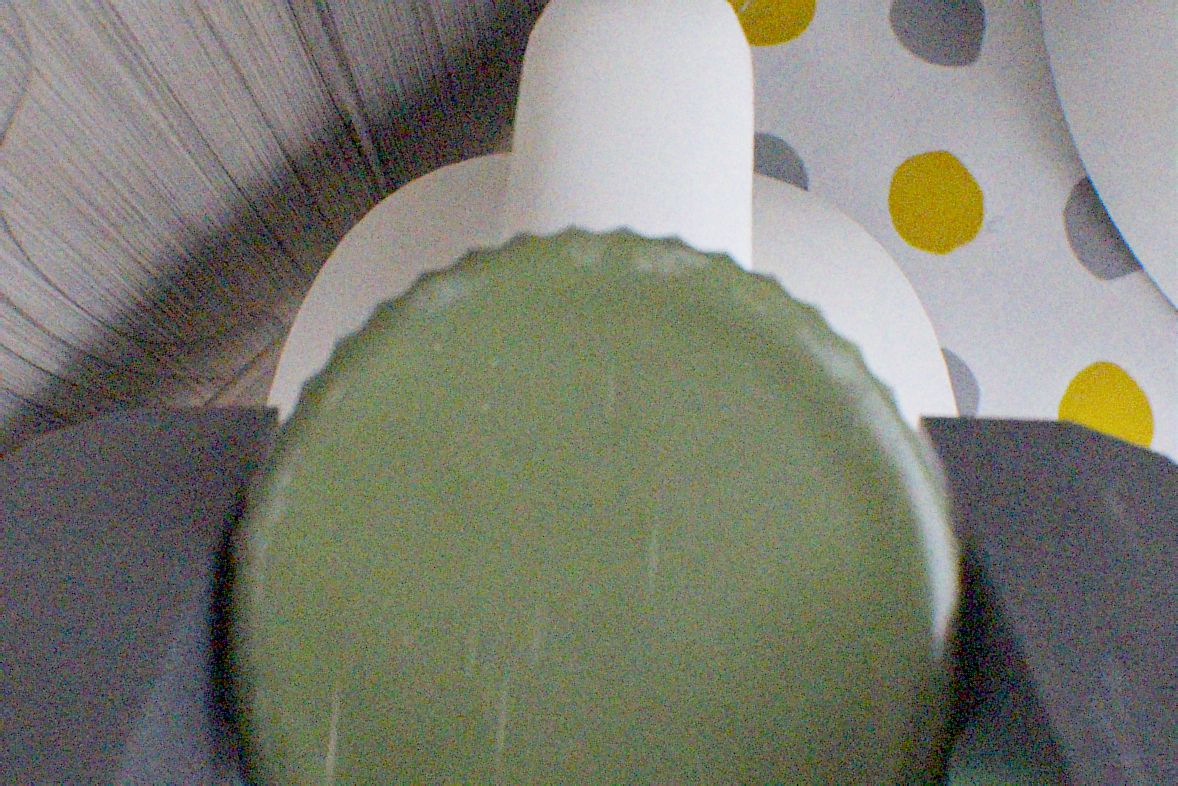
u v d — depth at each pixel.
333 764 0.080
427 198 0.171
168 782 0.074
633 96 0.114
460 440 0.082
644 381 0.083
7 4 0.195
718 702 0.080
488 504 0.082
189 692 0.078
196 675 0.079
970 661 0.082
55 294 0.270
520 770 0.080
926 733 0.079
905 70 0.280
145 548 0.084
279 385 0.174
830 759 0.079
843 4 0.283
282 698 0.080
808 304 0.084
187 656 0.078
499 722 0.080
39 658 0.074
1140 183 0.253
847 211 0.276
